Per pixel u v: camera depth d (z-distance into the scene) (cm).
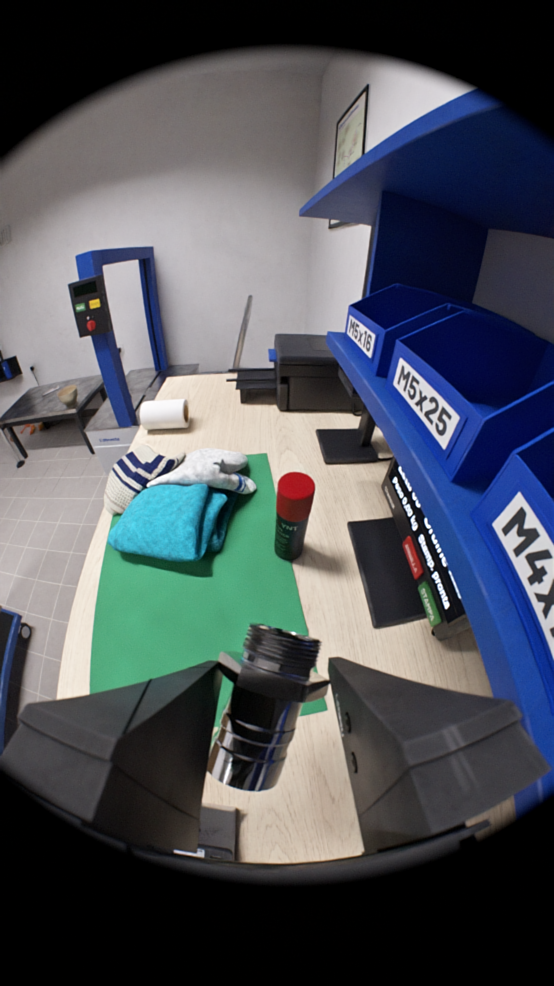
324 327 137.2
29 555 115.3
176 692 5.9
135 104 52.5
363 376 25.0
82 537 131.5
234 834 10.8
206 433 61.2
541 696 5.7
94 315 90.5
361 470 54.8
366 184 20.6
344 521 45.4
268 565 38.7
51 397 164.4
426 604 29.4
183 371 188.9
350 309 30.0
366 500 49.0
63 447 188.2
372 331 24.4
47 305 143.9
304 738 21.6
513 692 6.5
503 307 26.3
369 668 8.1
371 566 38.1
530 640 7.6
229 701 9.0
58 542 126.0
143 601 32.5
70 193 89.4
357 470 54.7
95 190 95.3
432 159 10.4
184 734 5.2
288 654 9.5
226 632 31.0
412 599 34.0
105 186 95.8
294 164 109.2
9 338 149.2
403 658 28.8
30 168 57.6
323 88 60.4
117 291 154.3
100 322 93.4
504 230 20.8
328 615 33.6
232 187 117.8
